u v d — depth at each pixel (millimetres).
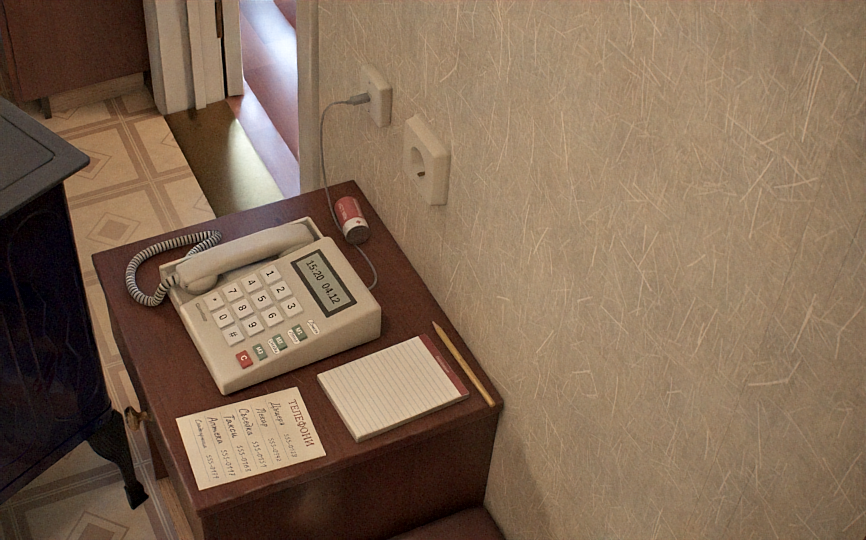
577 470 1219
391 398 1339
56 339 1644
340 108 1611
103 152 2717
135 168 2674
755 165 804
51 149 1506
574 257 1099
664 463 1040
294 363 1365
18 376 1616
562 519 1289
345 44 1520
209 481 1261
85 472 2057
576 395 1174
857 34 673
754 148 800
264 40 3060
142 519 1987
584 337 1124
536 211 1147
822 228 754
